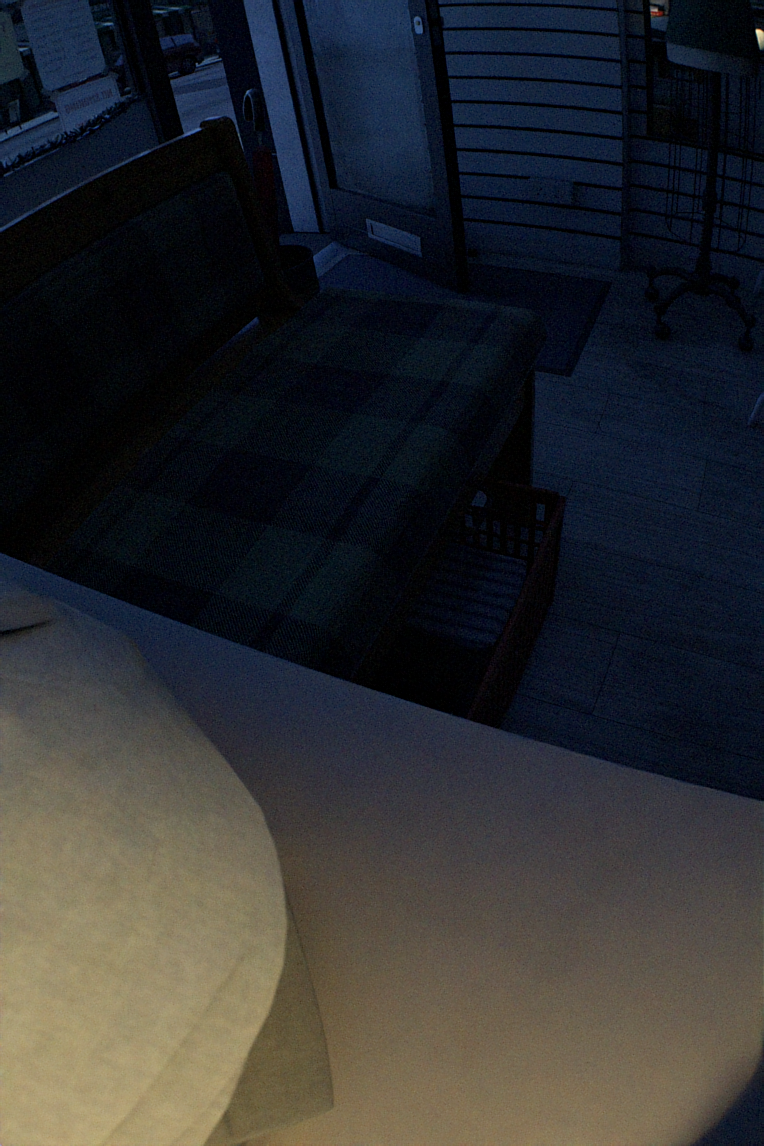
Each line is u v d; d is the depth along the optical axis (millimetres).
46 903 102
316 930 188
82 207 753
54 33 999
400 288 2113
